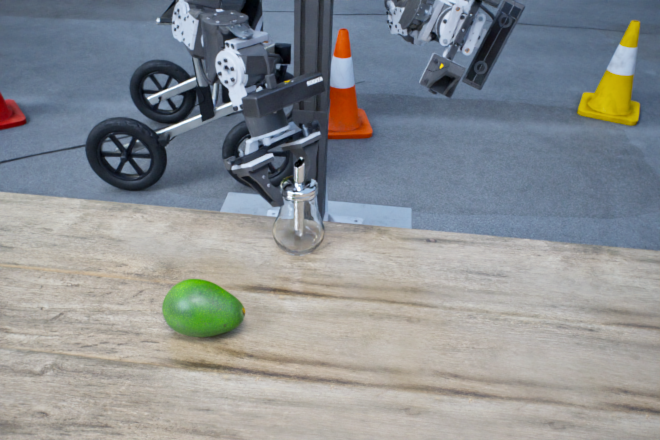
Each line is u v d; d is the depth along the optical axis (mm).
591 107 3152
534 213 2364
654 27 4410
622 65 3003
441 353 768
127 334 777
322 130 1152
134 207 1013
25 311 805
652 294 874
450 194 2458
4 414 673
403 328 802
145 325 791
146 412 681
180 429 665
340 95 2783
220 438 657
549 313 835
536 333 802
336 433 667
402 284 875
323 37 1055
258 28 2420
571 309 843
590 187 2538
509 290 871
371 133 2840
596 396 720
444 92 813
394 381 729
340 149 2740
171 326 755
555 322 821
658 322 827
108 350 754
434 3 910
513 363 758
